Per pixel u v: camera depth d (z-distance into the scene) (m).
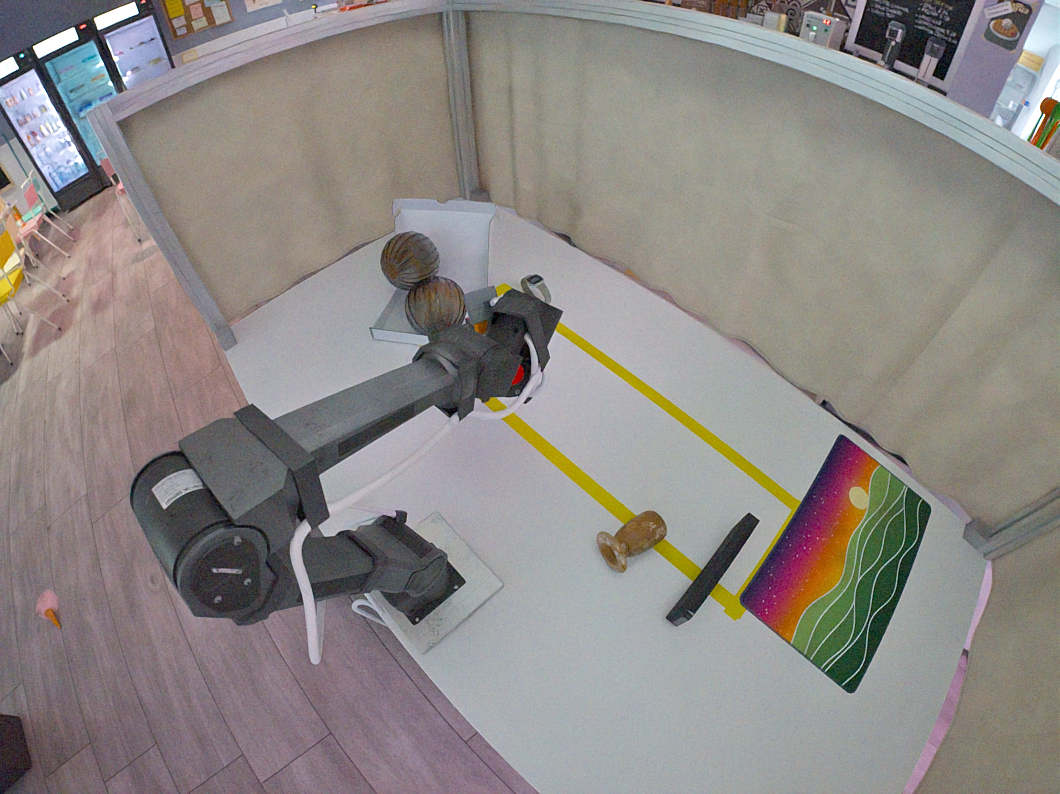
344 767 0.916
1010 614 0.417
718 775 0.415
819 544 0.596
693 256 0.810
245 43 0.530
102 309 2.149
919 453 0.642
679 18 0.479
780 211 0.616
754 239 0.679
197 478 0.208
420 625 0.532
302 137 0.768
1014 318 0.400
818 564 0.577
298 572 0.240
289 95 0.687
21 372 1.829
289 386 0.788
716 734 0.448
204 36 3.810
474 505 0.652
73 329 2.049
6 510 1.263
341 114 0.801
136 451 1.508
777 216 0.625
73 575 1.144
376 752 0.952
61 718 0.818
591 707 0.480
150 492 0.189
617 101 0.706
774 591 0.558
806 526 0.615
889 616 0.514
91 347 1.928
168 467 0.203
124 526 1.297
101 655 0.989
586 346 0.840
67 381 1.766
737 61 0.507
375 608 0.533
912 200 0.441
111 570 1.183
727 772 0.416
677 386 0.784
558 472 0.685
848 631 0.510
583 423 0.738
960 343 0.487
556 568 0.595
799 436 0.717
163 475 0.197
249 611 0.234
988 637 0.432
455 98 0.933
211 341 1.900
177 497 0.190
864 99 0.416
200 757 0.863
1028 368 0.409
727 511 0.639
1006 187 0.328
